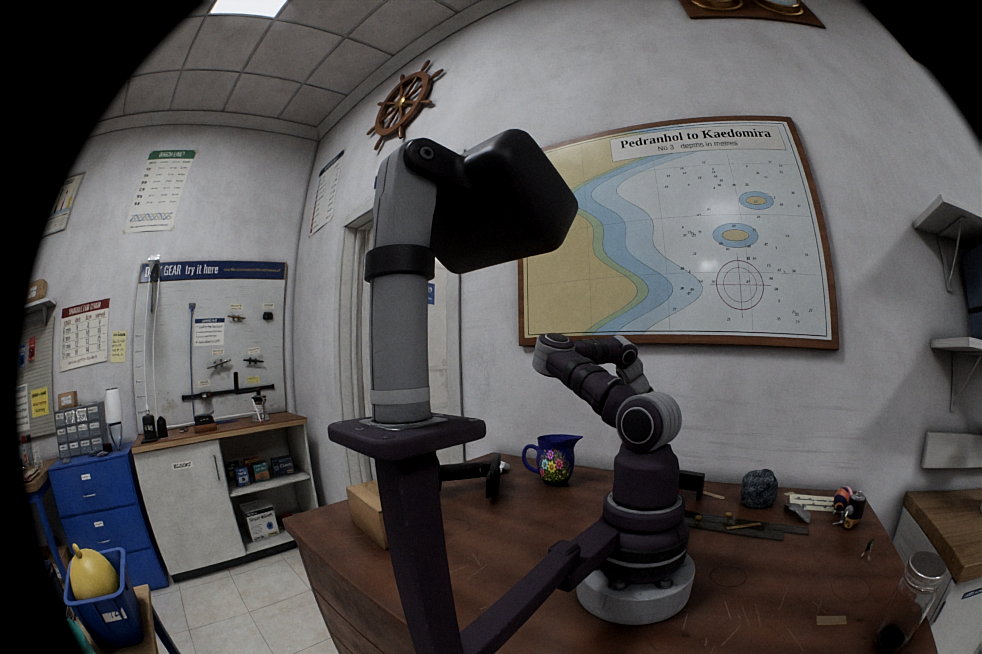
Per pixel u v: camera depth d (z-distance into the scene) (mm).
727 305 824
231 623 1048
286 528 643
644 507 413
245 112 1352
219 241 1664
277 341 2220
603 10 793
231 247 1768
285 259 2200
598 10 803
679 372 940
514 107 1107
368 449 131
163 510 1124
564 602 456
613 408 448
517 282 1191
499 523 726
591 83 922
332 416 2027
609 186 949
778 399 792
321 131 2058
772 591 394
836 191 586
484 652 209
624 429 426
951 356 425
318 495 2358
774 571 442
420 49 1361
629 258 954
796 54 462
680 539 409
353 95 1721
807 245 668
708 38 631
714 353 880
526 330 1166
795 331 728
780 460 798
